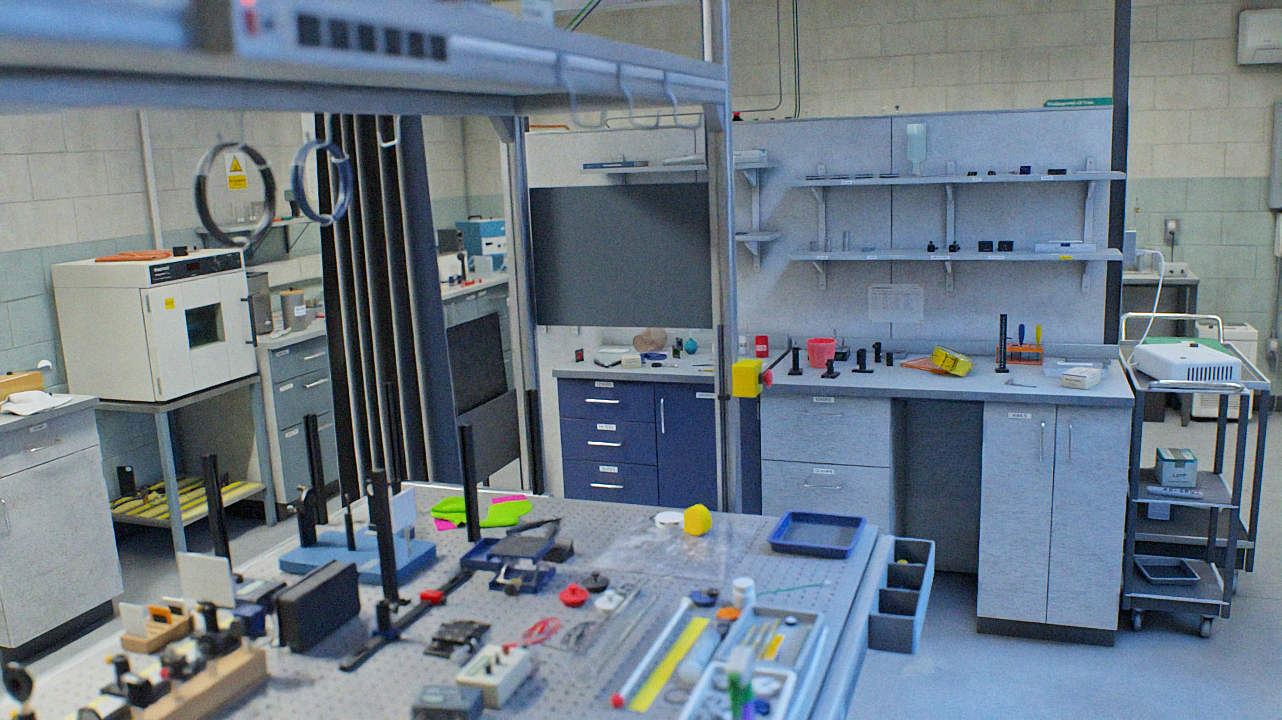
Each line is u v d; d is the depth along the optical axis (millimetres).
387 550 1842
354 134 2690
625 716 1463
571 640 1703
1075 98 6085
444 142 7365
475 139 7571
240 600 1847
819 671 1564
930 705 3074
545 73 1325
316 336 5010
